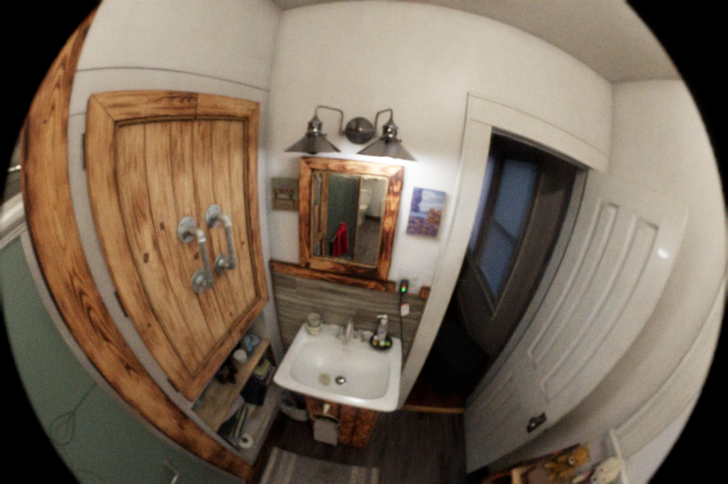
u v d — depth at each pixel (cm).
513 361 112.7
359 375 111.1
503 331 159.6
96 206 22.3
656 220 27.6
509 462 82.3
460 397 172.0
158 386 41.4
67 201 14.9
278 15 57.6
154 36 18.6
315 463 112.4
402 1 51.5
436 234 94.0
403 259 103.6
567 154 65.6
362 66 69.9
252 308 96.6
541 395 75.1
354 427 111.5
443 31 56.4
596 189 61.3
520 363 104.5
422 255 101.1
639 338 35.1
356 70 71.0
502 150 193.6
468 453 116.0
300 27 62.7
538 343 94.1
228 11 34.6
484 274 236.1
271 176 96.7
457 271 99.7
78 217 19.2
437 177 85.4
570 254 80.7
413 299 110.8
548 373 76.8
